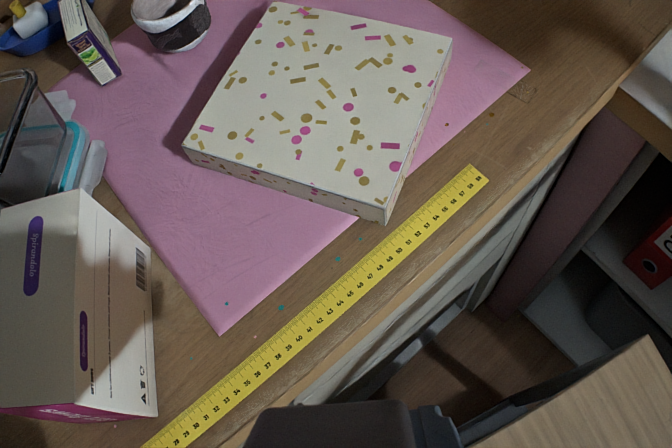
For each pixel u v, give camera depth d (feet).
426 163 1.352
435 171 1.339
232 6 1.700
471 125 1.383
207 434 1.138
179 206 1.393
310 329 1.211
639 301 2.400
